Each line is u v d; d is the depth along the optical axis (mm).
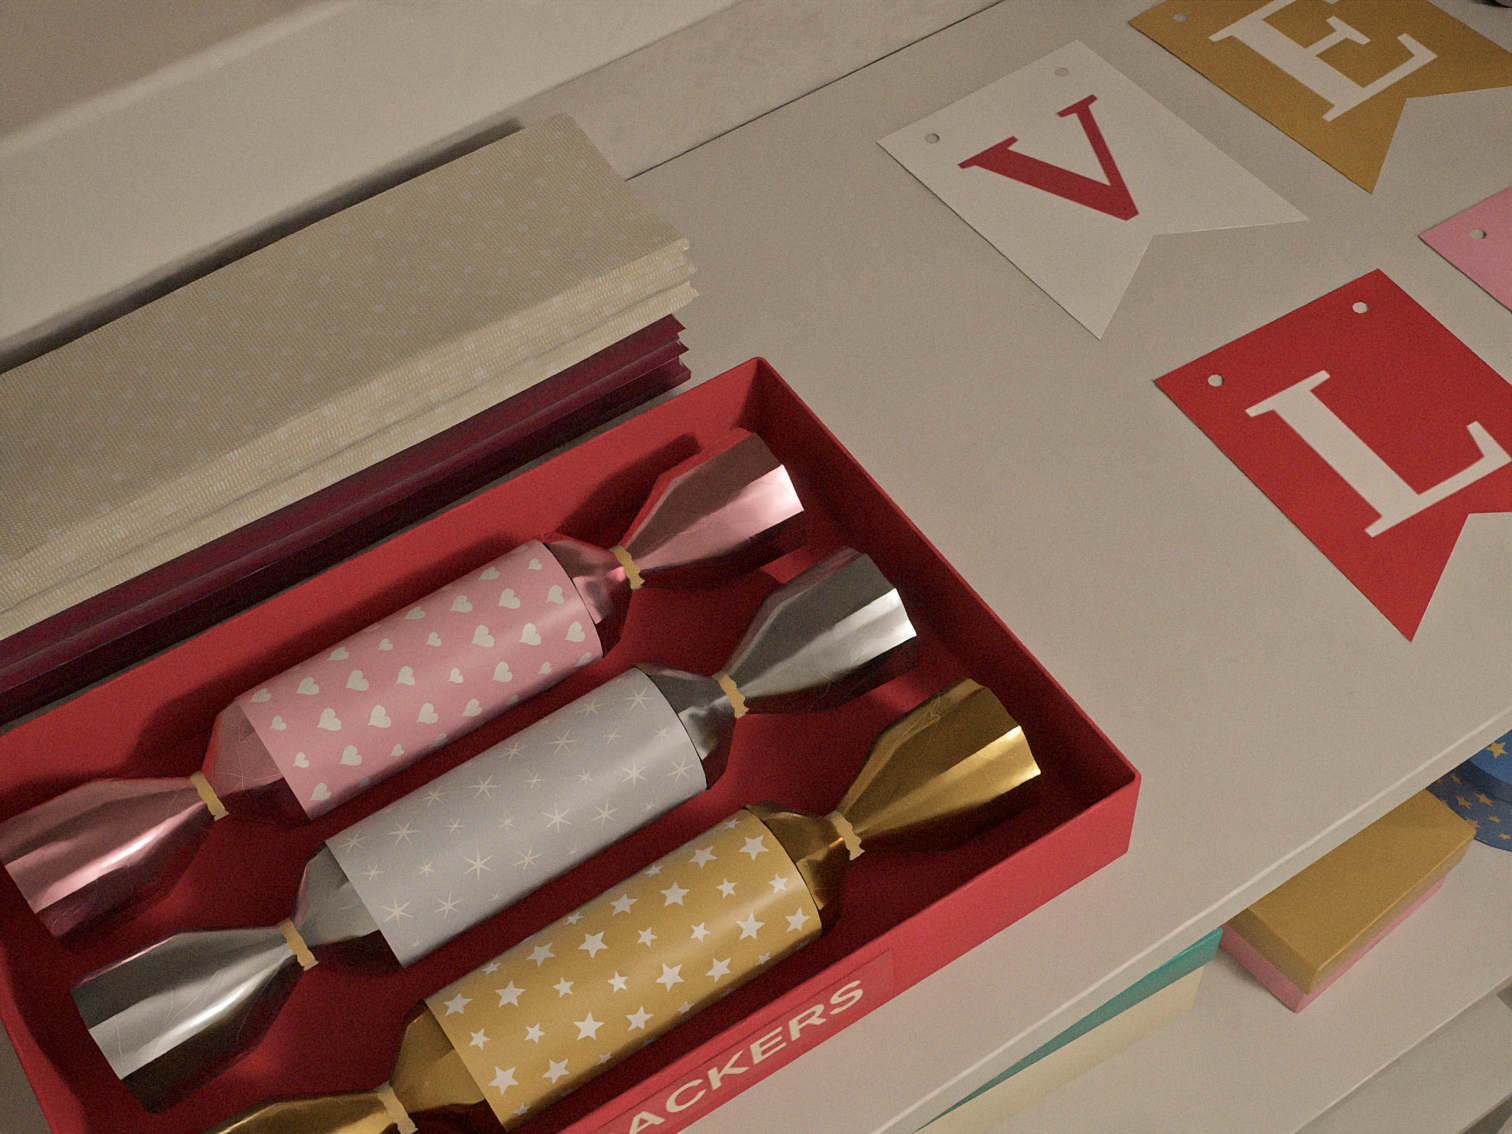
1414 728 529
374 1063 485
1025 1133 839
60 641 535
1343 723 531
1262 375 603
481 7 164
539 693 532
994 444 593
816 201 657
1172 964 789
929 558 525
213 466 523
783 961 496
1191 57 689
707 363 617
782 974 494
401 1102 448
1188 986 835
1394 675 539
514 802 478
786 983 492
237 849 521
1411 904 858
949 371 610
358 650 504
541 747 484
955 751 481
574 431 599
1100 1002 503
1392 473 579
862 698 540
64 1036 493
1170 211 646
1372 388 598
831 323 624
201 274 593
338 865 468
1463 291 620
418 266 562
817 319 626
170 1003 453
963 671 544
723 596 562
